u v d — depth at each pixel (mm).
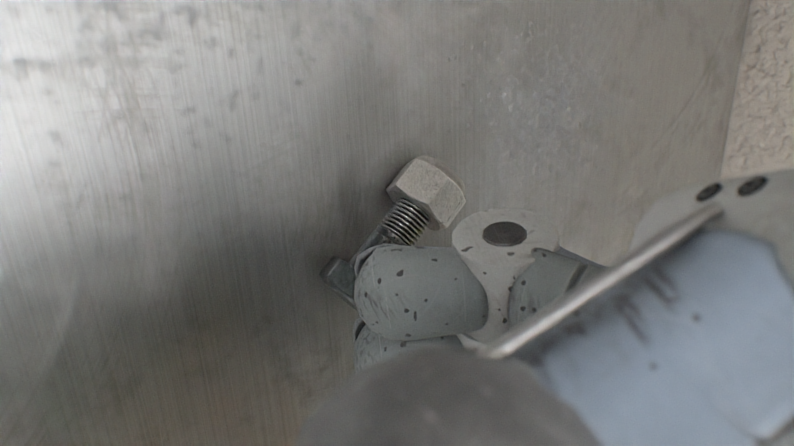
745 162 341
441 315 127
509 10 204
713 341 58
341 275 168
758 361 57
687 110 298
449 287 125
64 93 129
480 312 127
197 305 161
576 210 262
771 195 67
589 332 62
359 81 174
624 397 54
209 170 153
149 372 158
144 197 145
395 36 178
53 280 137
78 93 130
